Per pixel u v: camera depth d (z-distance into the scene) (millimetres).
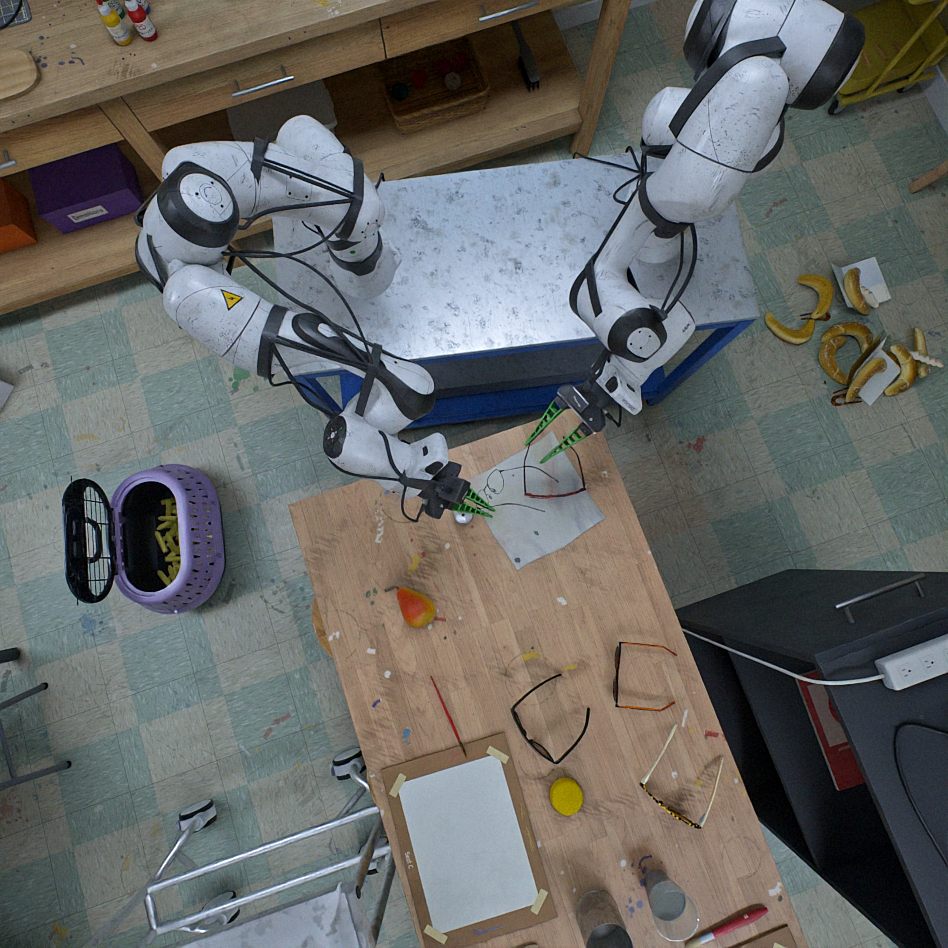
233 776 1908
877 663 1036
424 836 1190
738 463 2069
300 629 1983
